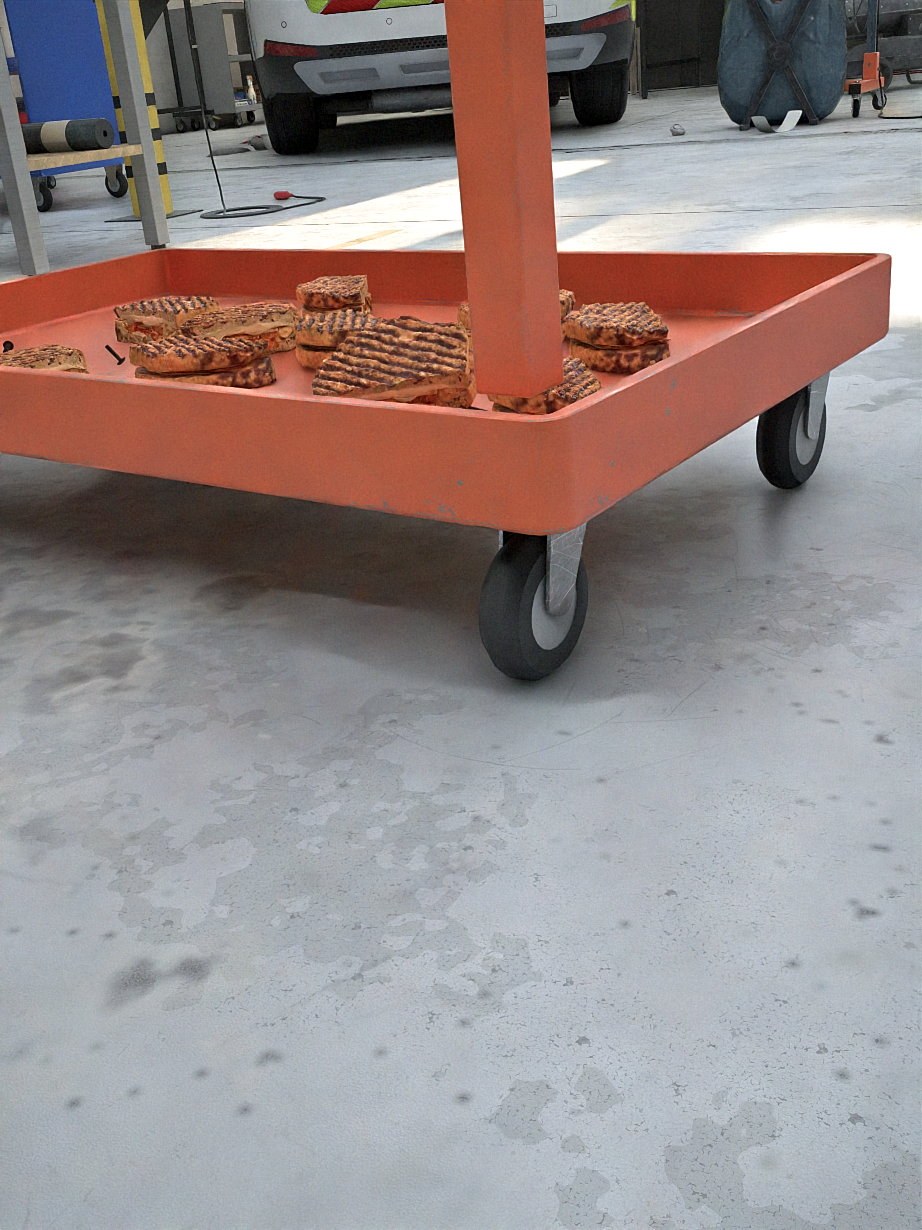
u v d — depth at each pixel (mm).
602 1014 552
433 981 582
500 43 686
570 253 1285
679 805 697
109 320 1498
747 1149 479
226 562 1111
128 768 789
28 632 1004
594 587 987
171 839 711
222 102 10568
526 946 599
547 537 806
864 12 6826
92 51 4654
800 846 652
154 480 1361
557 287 762
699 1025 541
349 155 6090
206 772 776
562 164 4564
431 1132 500
